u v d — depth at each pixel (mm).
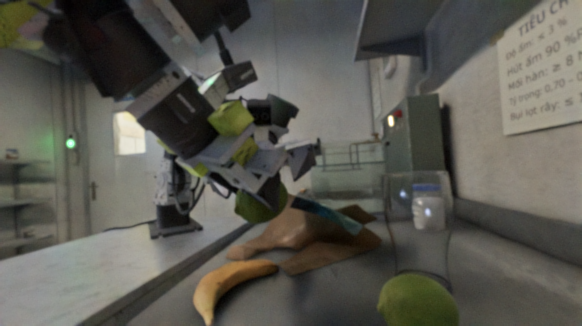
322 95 1917
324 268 386
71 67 2387
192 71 612
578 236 342
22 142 2066
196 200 493
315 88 1928
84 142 2344
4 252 1911
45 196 2198
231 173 177
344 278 347
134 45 163
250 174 182
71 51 154
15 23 144
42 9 114
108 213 2284
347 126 1877
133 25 166
